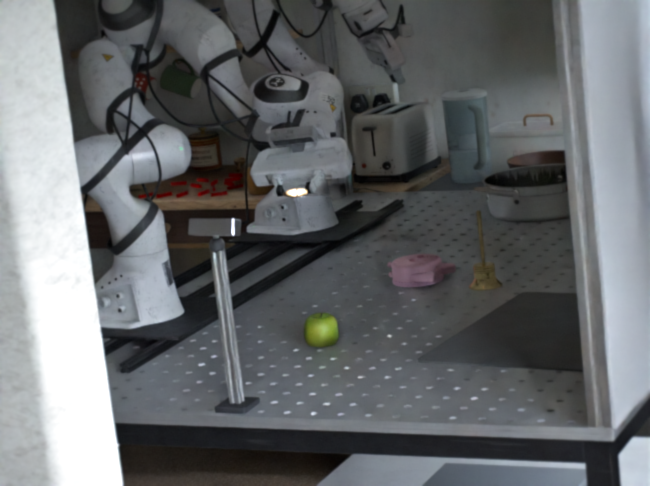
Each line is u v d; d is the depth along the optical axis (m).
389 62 4.078
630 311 3.091
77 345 1.600
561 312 3.705
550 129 5.247
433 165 5.491
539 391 3.256
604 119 2.968
